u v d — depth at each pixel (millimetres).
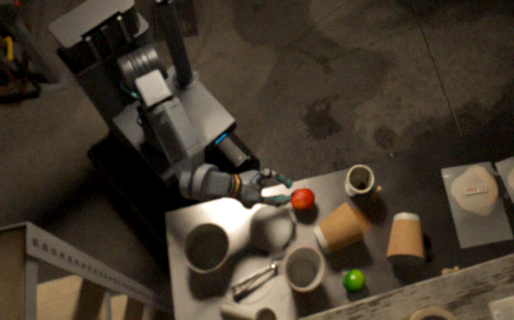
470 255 1563
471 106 2794
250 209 1426
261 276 1462
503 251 1582
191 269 1447
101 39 1560
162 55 2702
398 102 2749
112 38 1597
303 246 1411
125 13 1564
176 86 1977
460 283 993
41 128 2445
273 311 1393
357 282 1436
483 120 2763
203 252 1469
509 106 2824
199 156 1361
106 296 1025
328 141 2596
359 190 1601
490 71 2914
